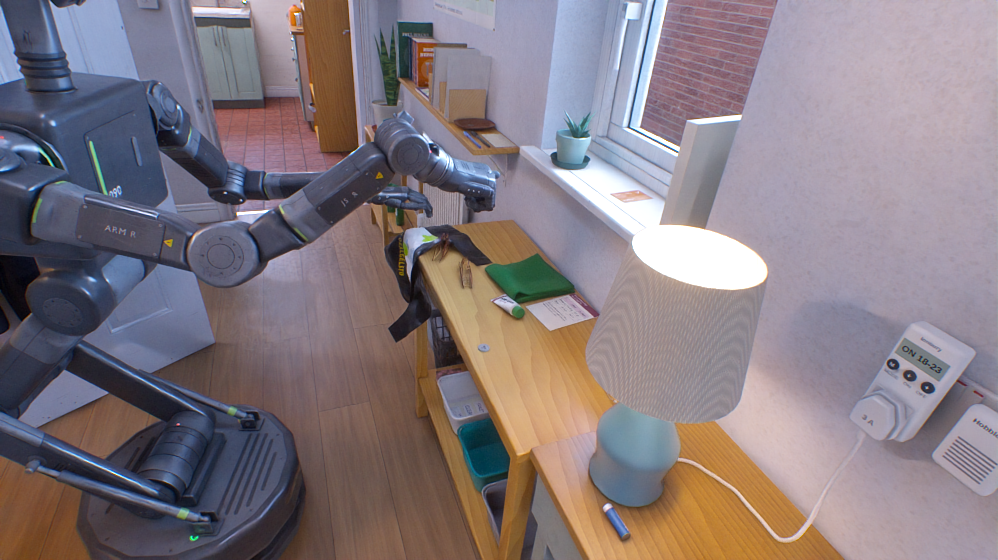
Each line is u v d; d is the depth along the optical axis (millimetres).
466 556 1458
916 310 580
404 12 2702
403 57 2264
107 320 1765
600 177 1258
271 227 729
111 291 953
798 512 742
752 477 790
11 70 1332
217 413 1512
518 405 938
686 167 857
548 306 1220
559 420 915
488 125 1713
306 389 1965
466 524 1542
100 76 912
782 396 772
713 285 657
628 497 721
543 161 1329
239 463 1370
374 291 2572
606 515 715
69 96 794
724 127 858
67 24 1389
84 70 1459
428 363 2145
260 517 1251
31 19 747
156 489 1173
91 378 1282
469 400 1701
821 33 638
